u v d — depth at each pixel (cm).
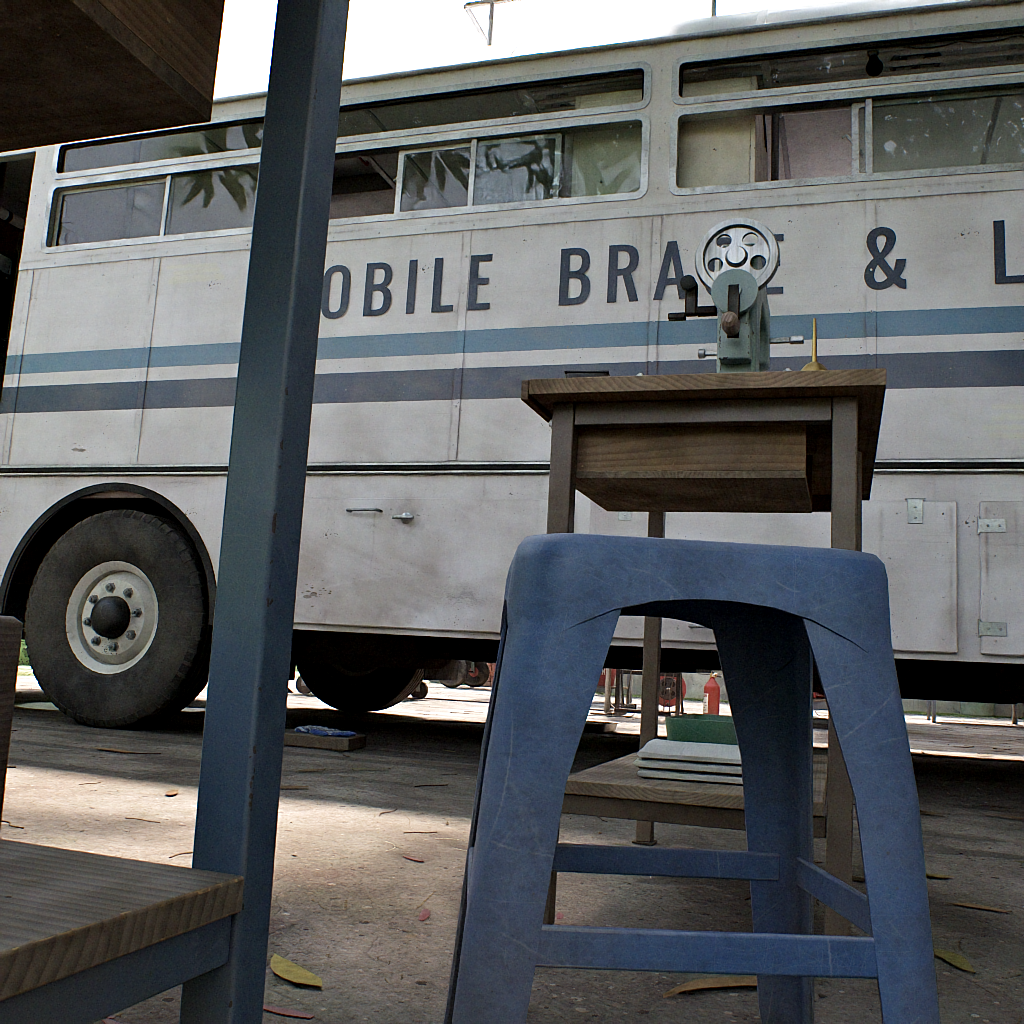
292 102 57.1
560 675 72.6
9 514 416.2
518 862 69.5
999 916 155.2
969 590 301.7
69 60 55.7
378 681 592.4
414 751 378.2
